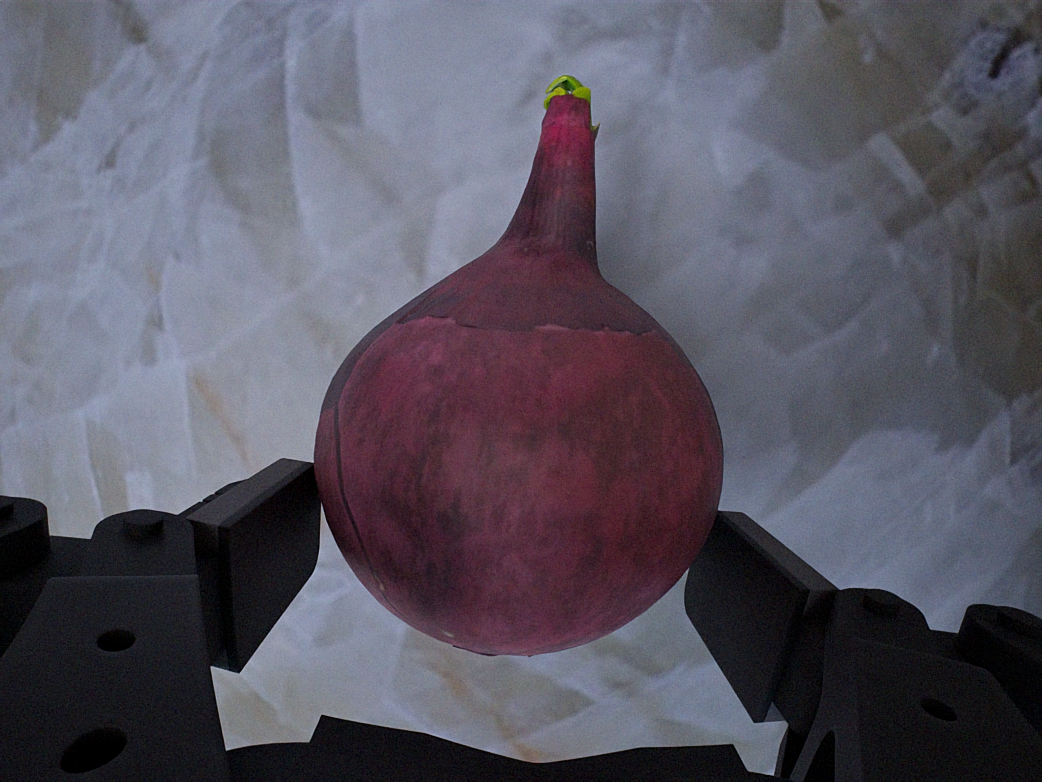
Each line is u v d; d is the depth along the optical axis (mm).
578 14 122
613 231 130
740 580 79
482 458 66
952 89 120
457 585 68
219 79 126
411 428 69
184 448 140
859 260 128
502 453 65
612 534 67
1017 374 130
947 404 132
